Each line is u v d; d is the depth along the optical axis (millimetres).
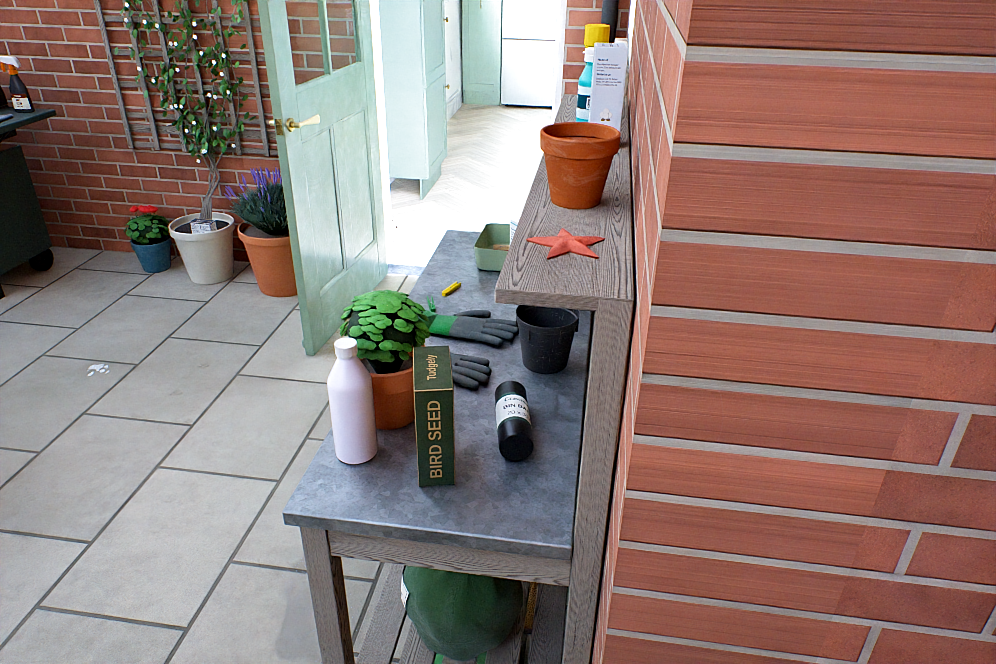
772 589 812
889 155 567
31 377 2971
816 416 693
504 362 1506
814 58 542
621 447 916
